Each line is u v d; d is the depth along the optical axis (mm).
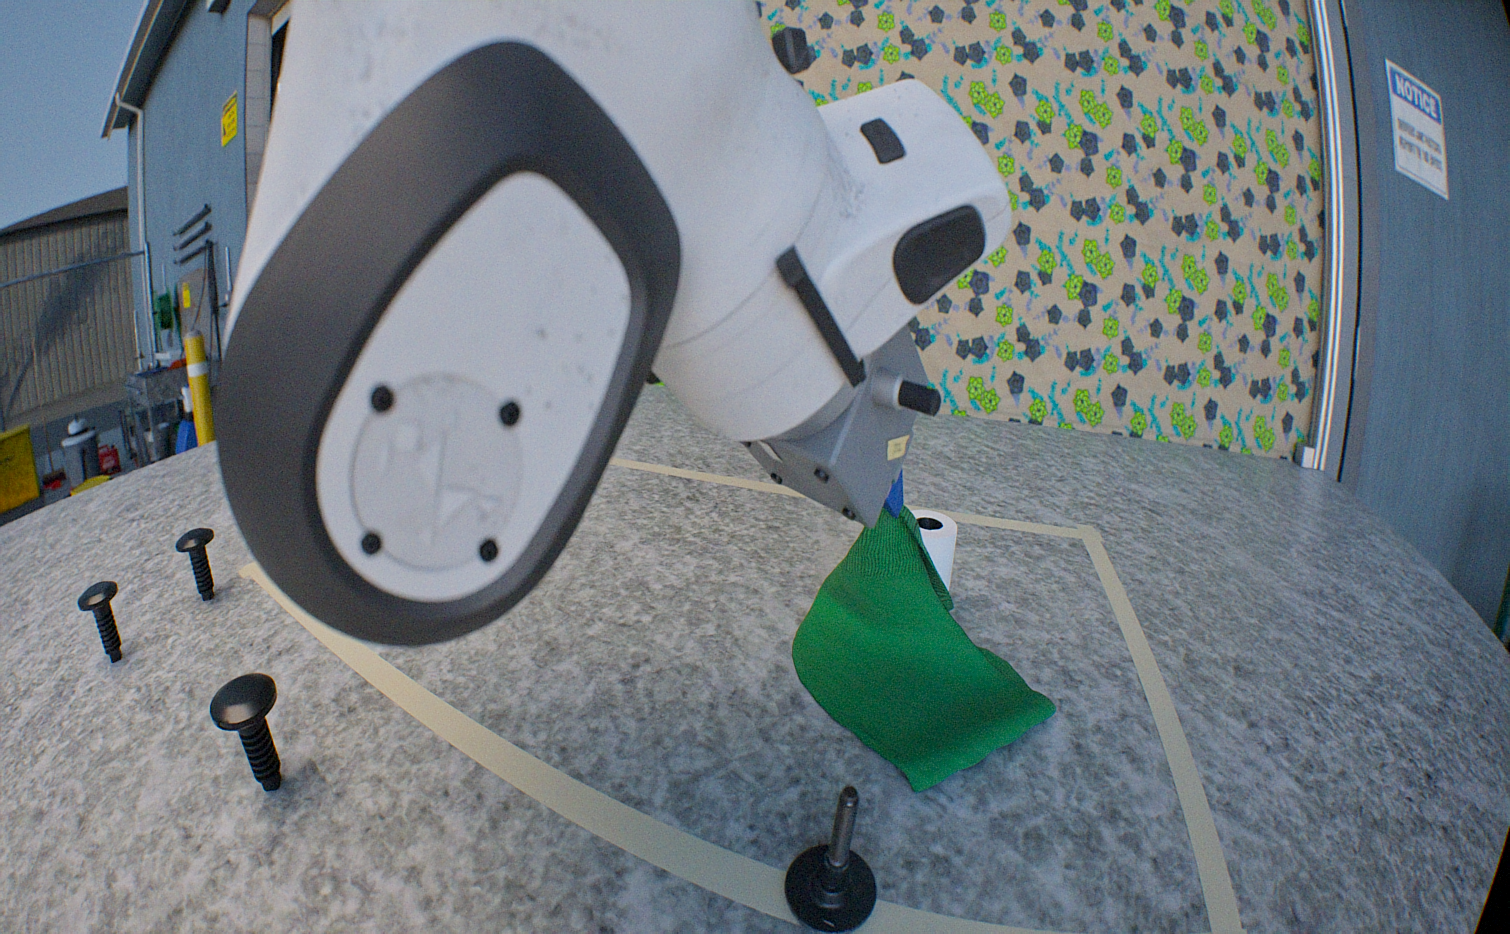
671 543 462
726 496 545
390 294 79
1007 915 148
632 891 189
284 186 85
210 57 3009
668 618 365
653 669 318
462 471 97
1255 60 371
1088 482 493
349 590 93
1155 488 452
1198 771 159
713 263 133
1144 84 501
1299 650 179
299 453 79
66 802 157
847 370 155
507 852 205
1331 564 226
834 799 221
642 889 190
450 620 106
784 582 395
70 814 152
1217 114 438
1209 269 495
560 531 109
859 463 196
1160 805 157
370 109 86
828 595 340
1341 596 189
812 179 133
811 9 741
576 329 99
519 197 87
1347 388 576
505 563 107
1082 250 609
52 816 144
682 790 236
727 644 335
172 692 261
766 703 284
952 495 504
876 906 169
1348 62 392
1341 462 606
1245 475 433
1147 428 592
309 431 78
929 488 525
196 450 772
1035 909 145
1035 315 665
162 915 134
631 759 255
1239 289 468
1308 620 195
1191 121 468
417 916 172
